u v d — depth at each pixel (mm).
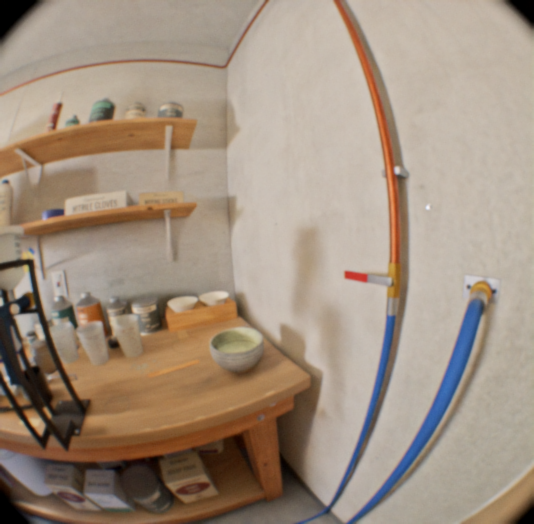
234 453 721
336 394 411
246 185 712
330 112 322
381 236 288
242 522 419
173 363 481
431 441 191
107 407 274
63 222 419
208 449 693
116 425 236
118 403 295
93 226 622
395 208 227
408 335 257
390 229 238
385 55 182
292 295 535
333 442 424
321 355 451
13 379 98
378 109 207
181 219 818
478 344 159
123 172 658
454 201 179
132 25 364
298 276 500
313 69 323
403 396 257
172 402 334
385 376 294
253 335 516
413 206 232
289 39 352
